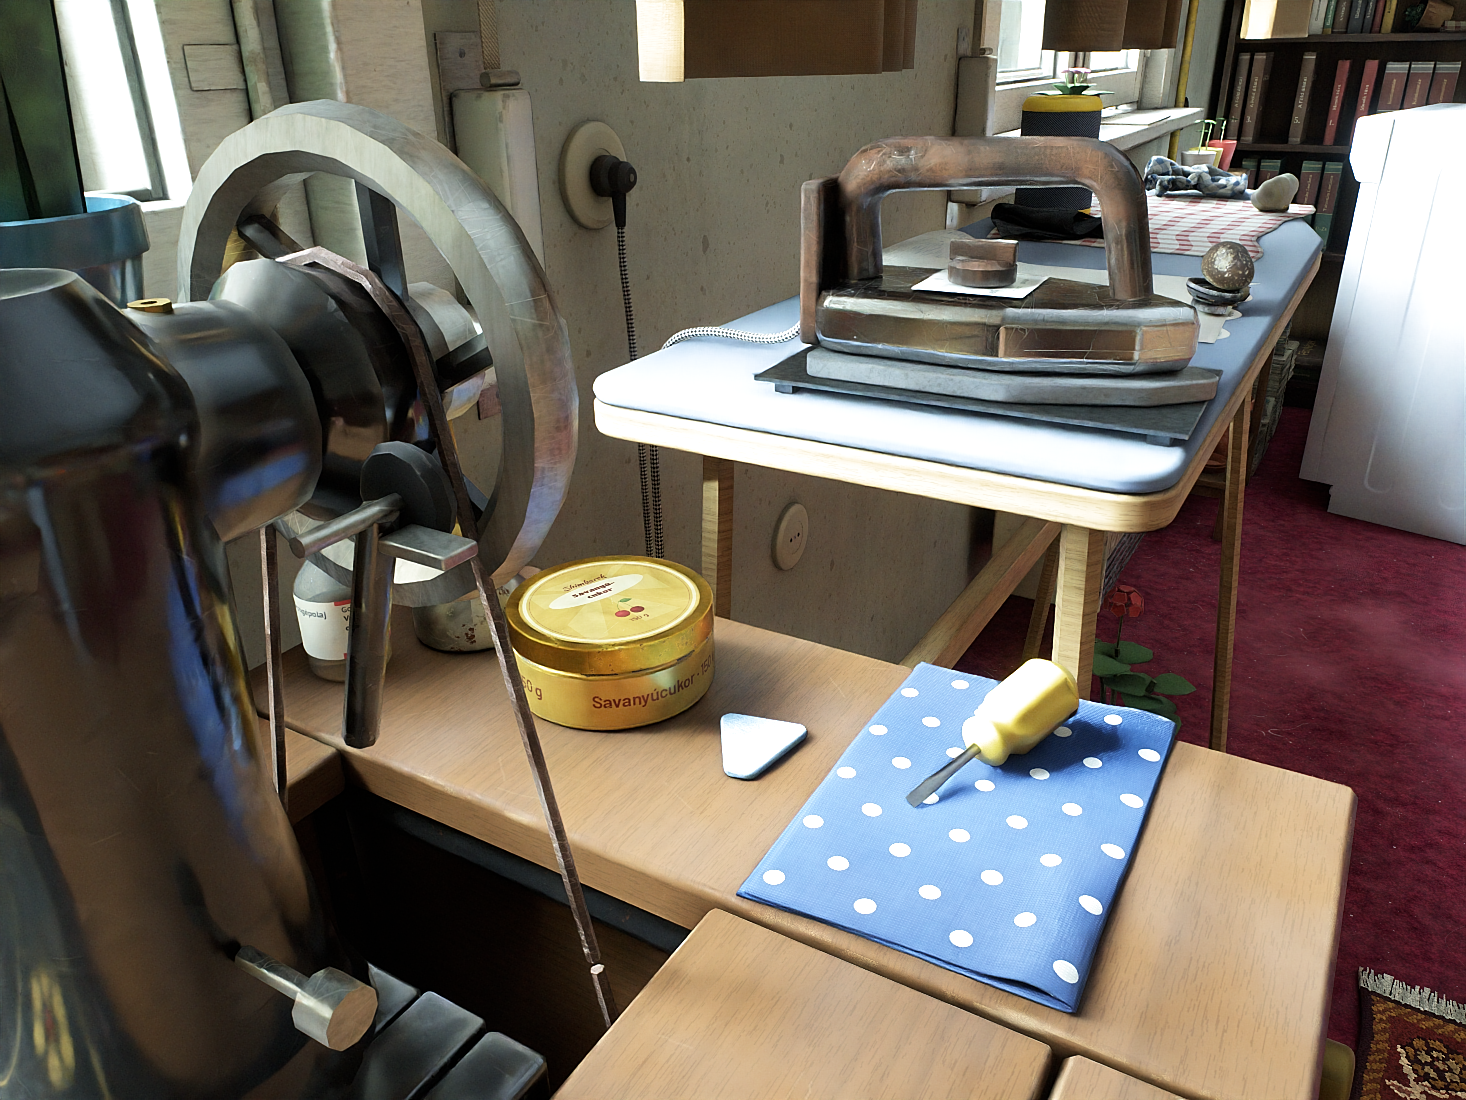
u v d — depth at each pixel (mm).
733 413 626
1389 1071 1215
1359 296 2450
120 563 239
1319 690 1933
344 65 654
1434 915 1441
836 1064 332
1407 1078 1207
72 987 267
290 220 697
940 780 443
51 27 469
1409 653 2043
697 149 1011
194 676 264
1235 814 434
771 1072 330
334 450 296
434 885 539
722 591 776
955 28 1471
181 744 264
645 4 609
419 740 489
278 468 277
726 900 398
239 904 288
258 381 271
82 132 756
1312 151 3092
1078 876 395
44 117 466
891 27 686
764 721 491
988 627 2157
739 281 1123
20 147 464
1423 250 2342
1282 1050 334
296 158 301
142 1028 275
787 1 634
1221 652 1614
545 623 497
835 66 648
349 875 549
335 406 291
